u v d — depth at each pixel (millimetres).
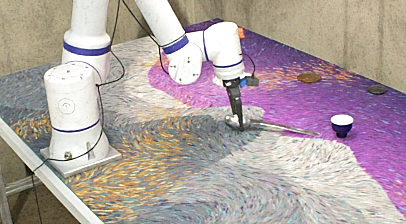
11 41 3437
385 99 2621
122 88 2860
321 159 2243
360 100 2626
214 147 2360
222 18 3753
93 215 2030
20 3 3397
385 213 1940
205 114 2594
